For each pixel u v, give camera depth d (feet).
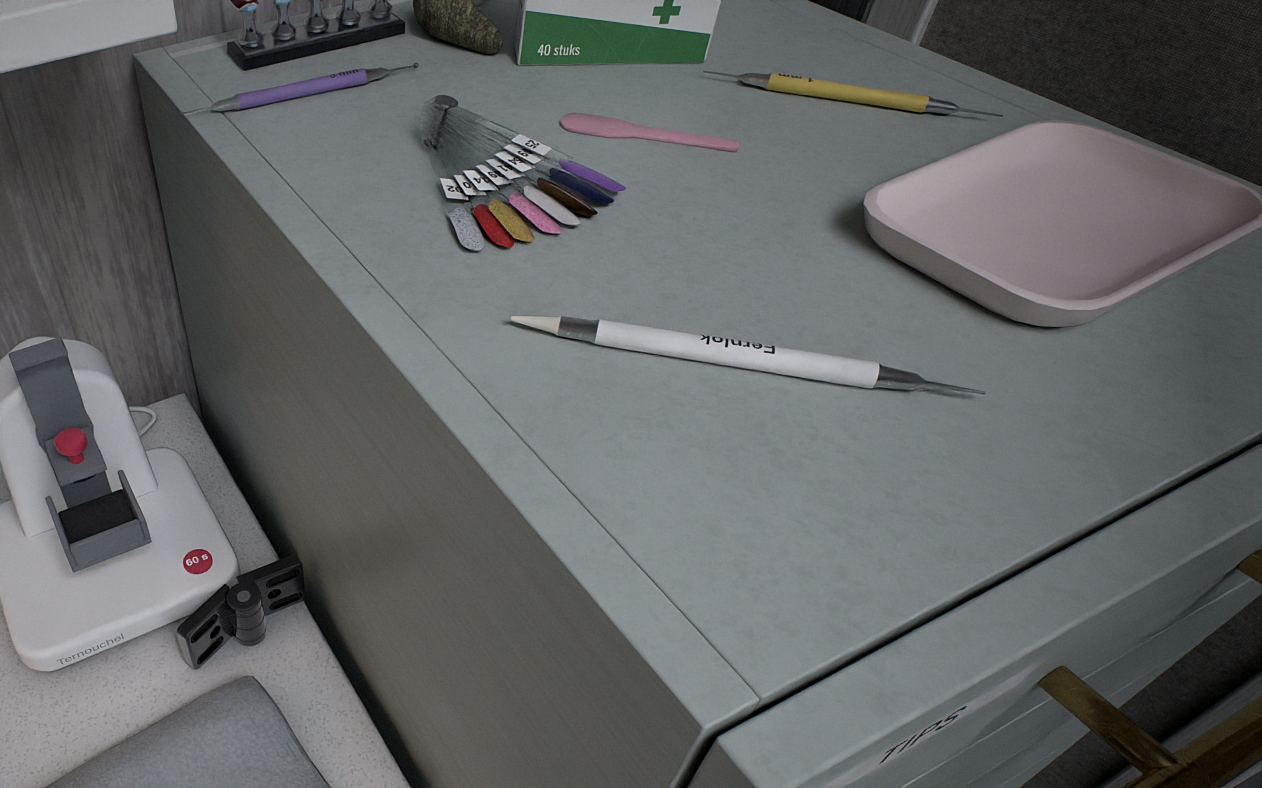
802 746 0.721
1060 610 0.795
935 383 0.964
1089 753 2.250
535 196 1.249
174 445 2.165
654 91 1.488
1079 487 0.882
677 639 0.787
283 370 1.502
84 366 1.683
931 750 0.908
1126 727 0.864
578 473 0.924
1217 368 0.986
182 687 1.720
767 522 0.870
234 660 1.755
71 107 1.753
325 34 1.645
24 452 1.719
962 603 0.839
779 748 0.721
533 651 0.982
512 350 1.060
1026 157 1.263
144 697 1.710
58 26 1.180
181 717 1.608
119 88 1.770
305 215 1.279
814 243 1.177
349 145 1.412
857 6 2.523
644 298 1.115
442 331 1.089
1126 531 0.849
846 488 0.894
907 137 1.350
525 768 1.130
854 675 0.761
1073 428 0.935
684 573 0.834
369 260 1.197
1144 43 1.659
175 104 1.539
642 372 1.023
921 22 1.977
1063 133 1.261
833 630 0.786
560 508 0.893
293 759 1.579
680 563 0.842
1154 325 1.038
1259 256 1.117
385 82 1.558
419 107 1.488
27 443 1.708
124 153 1.862
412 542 1.217
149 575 1.800
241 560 1.921
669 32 1.514
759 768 0.711
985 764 1.248
